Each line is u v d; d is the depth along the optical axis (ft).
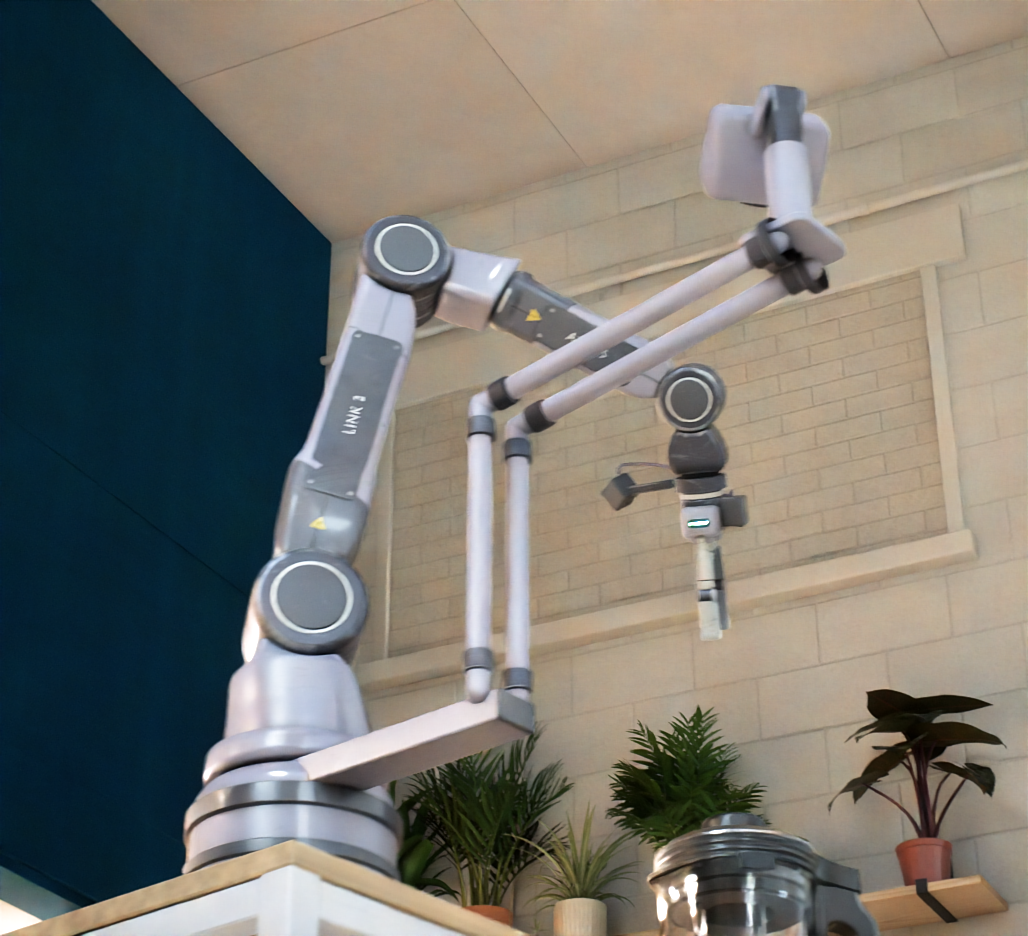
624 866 22.851
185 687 23.649
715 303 25.772
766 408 24.911
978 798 21.843
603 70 26.208
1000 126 25.355
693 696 23.693
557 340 6.990
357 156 27.483
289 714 6.058
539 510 25.591
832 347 24.908
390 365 6.761
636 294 26.321
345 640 6.242
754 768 23.010
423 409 26.999
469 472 5.938
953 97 25.819
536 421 6.087
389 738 5.775
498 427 26.389
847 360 24.746
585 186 27.576
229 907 4.727
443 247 6.982
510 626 5.828
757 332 25.432
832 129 26.353
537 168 27.706
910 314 24.671
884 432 24.127
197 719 23.707
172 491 24.306
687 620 24.066
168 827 22.792
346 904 4.752
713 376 6.947
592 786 23.715
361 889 4.796
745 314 5.836
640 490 7.126
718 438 6.977
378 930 4.801
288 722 6.047
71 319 23.378
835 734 22.798
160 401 24.513
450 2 25.236
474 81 26.351
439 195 28.135
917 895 20.837
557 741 24.147
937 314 24.459
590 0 25.230
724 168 6.019
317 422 6.630
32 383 22.511
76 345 23.347
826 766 22.679
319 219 28.523
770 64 26.142
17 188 23.070
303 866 4.686
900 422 24.099
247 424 26.034
